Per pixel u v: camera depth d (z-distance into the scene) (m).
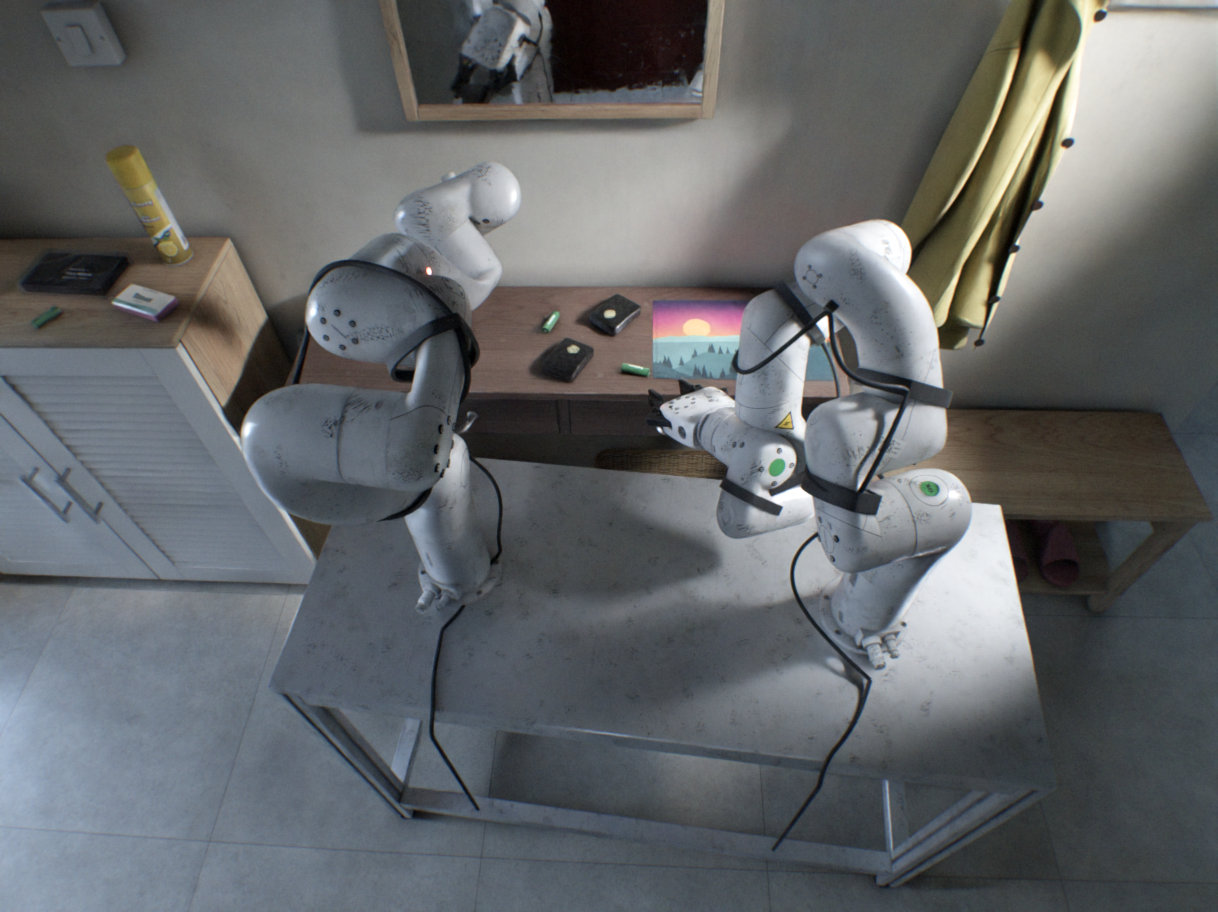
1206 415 2.288
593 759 1.745
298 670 1.093
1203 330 1.550
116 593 2.048
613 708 1.044
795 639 1.096
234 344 1.497
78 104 1.283
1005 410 1.746
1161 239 1.387
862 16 1.118
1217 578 1.959
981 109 1.082
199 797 1.720
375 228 1.459
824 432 0.836
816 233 1.419
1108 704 1.774
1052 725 1.750
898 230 0.893
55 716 1.845
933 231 1.262
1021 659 1.064
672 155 1.310
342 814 1.690
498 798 1.700
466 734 1.789
